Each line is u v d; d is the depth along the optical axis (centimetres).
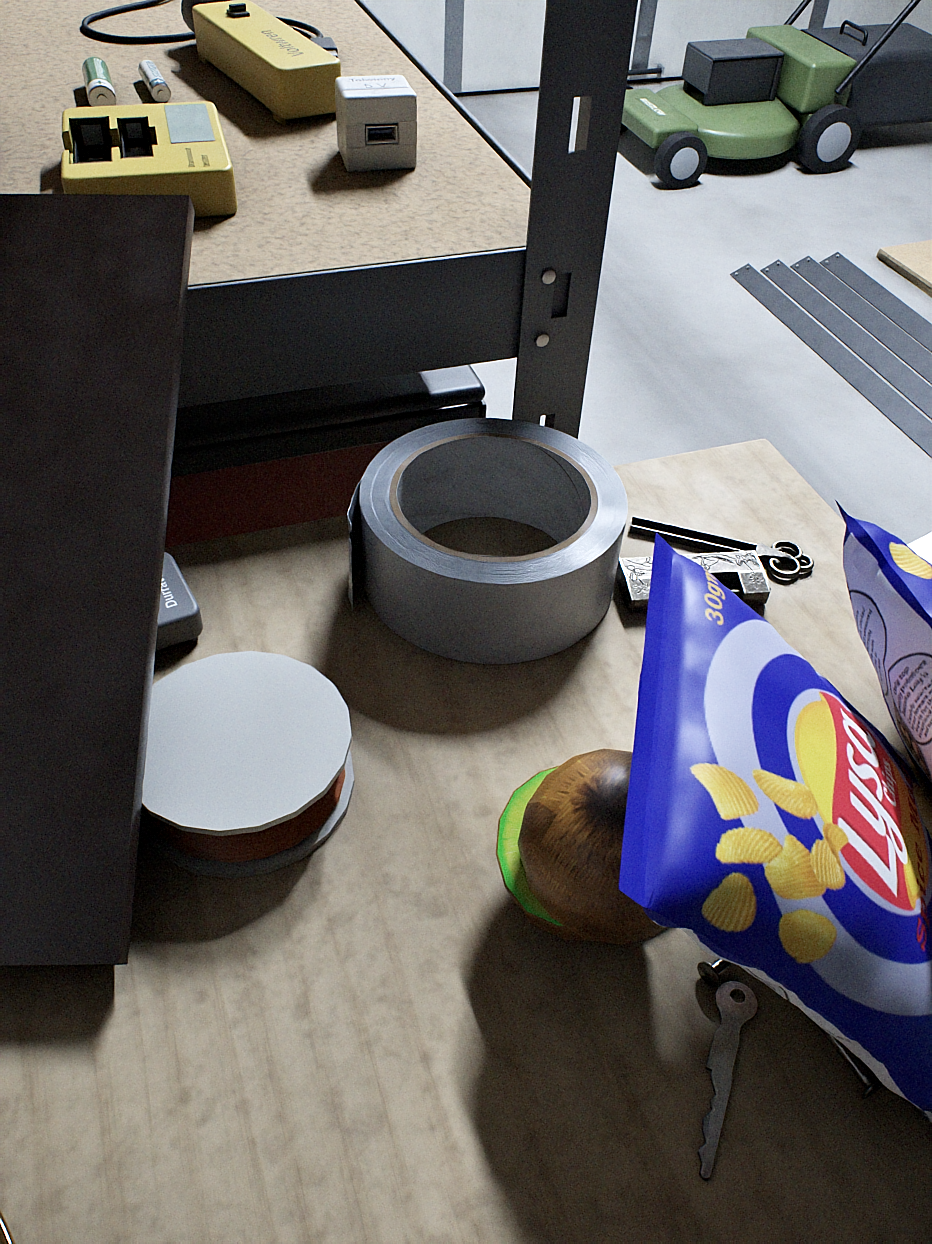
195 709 35.9
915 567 31.4
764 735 27.1
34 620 33.7
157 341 37.2
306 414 59.2
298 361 46.4
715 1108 29.6
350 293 45.0
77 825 31.6
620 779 29.5
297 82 54.7
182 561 45.5
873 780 29.3
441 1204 27.7
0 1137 28.4
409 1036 30.9
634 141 329.9
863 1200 28.2
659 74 370.2
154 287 38.0
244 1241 26.9
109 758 32.3
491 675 41.4
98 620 33.8
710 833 24.4
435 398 61.3
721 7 361.2
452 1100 29.7
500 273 46.8
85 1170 27.9
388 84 50.8
